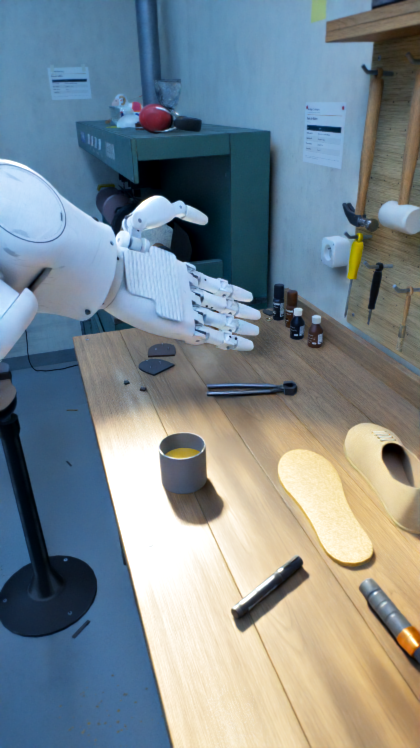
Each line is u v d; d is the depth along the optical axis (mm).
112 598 1850
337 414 1162
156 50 2523
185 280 489
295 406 1197
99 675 1604
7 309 331
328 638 687
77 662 1643
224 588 762
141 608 737
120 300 431
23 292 341
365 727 590
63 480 2434
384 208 1075
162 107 1623
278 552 819
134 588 769
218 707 615
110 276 402
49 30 2728
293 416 1161
